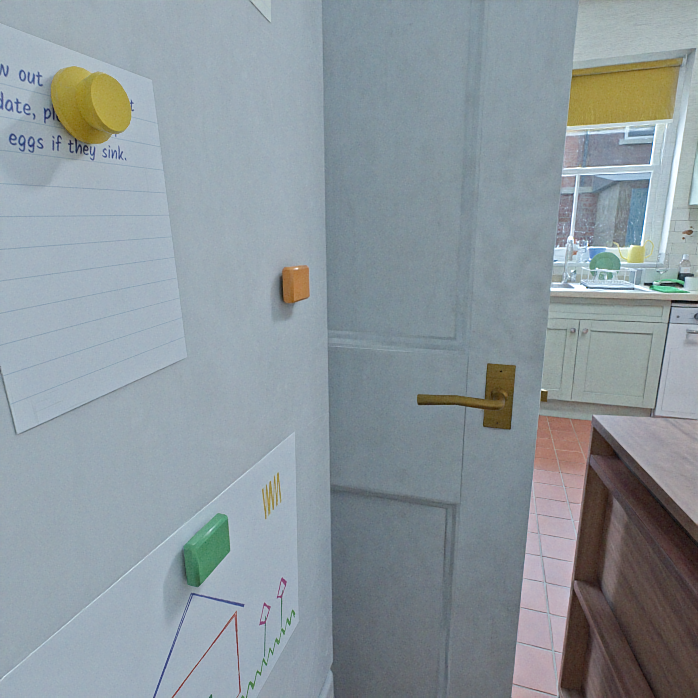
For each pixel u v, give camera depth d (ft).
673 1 9.763
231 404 1.071
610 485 2.098
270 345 1.236
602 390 10.085
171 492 0.887
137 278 0.764
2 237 0.554
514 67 2.007
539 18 1.940
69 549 0.676
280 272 1.264
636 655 2.026
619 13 10.090
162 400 0.845
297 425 1.447
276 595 1.378
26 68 0.567
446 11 2.086
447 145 2.209
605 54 10.329
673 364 9.514
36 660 0.635
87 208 0.664
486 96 2.066
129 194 0.736
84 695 0.718
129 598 0.797
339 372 2.600
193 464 0.947
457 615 2.714
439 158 2.233
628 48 10.177
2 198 0.551
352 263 2.488
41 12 0.582
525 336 2.243
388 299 2.470
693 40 9.803
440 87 2.163
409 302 2.438
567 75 1.954
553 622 4.974
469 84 2.111
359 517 2.837
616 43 10.224
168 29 0.796
